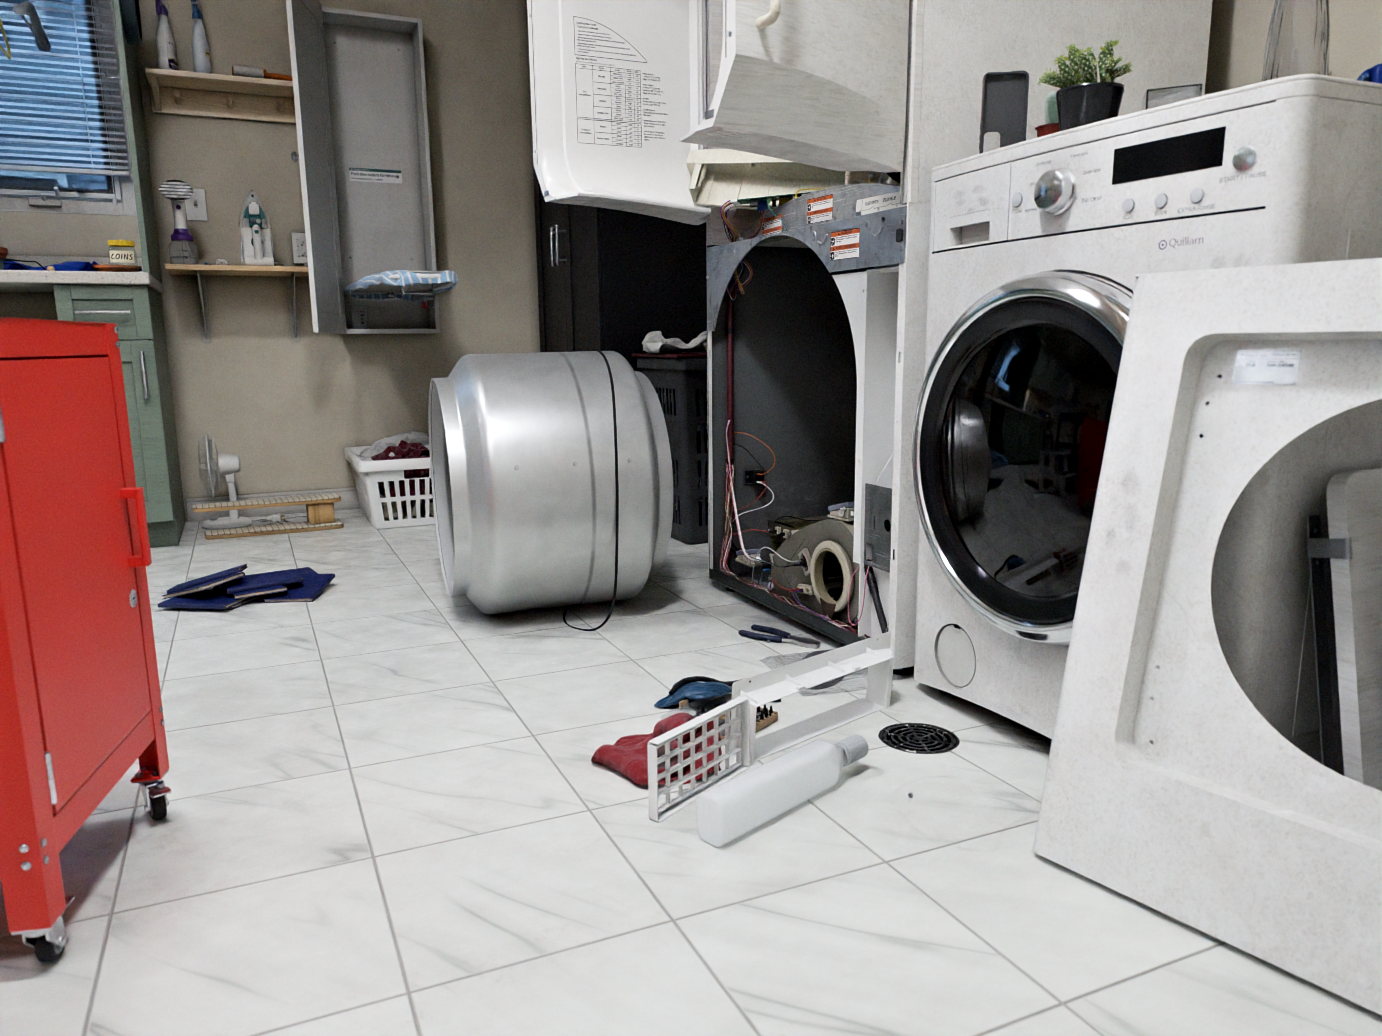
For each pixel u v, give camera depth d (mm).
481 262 4123
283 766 1586
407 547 3284
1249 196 1183
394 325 4011
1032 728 1577
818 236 2038
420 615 2459
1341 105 1149
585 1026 975
